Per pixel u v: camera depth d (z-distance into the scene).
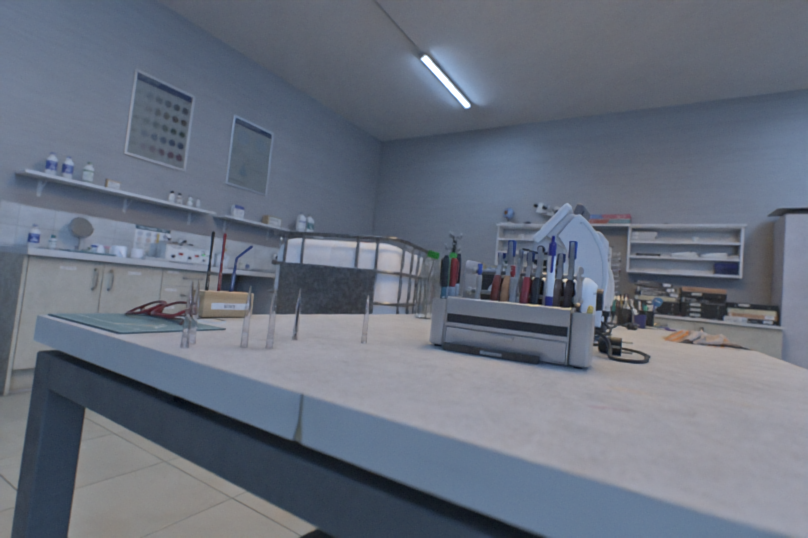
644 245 4.466
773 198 3.939
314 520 0.295
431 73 4.312
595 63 3.832
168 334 0.516
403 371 0.428
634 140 4.620
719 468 0.232
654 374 0.570
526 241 5.078
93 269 2.751
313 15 3.549
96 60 3.193
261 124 4.534
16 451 1.755
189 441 0.378
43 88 2.932
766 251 3.929
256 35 3.929
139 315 0.654
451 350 0.612
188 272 3.314
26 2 2.829
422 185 6.021
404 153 6.239
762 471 0.234
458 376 0.428
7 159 2.792
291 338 0.587
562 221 1.150
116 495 1.495
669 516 0.185
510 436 0.254
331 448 0.288
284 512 1.488
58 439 0.561
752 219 4.007
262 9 3.534
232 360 0.399
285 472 0.313
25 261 2.453
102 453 1.811
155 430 0.408
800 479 0.227
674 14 3.103
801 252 3.494
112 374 0.489
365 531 0.272
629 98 4.400
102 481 1.581
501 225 5.131
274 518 1.445
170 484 1.606
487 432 0.258
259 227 4.589
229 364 0.381
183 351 0.419
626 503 0.194
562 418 0.305
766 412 0.392
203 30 3.909
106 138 3.278
